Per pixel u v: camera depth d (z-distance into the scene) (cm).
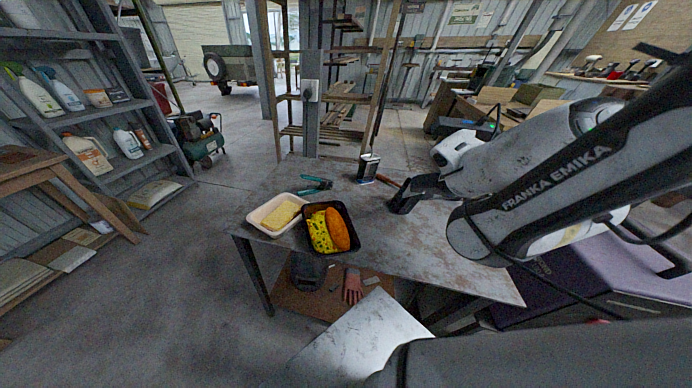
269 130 389.6
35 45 126.4
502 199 20.0
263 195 68.3
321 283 103.8
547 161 16.3
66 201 143.7
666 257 42.0
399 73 532.1
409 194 49.9
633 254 47.0
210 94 713.8
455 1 421.0
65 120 117.6
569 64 393.4
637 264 44.8
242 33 800.9
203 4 766.3
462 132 33.4
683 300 38.6
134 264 145.7
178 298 125.6
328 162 88.2
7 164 98.6
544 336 8.9
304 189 71.1
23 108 102.3
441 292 116.4
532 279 57.0
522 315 57.6
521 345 9.0
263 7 117.6
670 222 179.4
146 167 209.3
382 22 476.2
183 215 188.9
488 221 21.9
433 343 11.5
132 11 189.2
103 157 146.7
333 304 102.1
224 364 99.1
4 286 107.4
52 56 129.9
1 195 93.9
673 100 10.6
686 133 10.6
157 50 208.7
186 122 230.9
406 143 333.3
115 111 139.7
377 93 130.6
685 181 11.3
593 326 8.3
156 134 209.1
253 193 69.2
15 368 98.0
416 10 445.9
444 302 111.7
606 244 49.4
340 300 103.7
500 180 26.3
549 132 19.8
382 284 110.7
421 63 505.1
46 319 115.9
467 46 455.9
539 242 20.7
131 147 163.8
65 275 138.7
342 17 215.7
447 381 8.8
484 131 36.7
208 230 173.0
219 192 219.5
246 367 98.1
